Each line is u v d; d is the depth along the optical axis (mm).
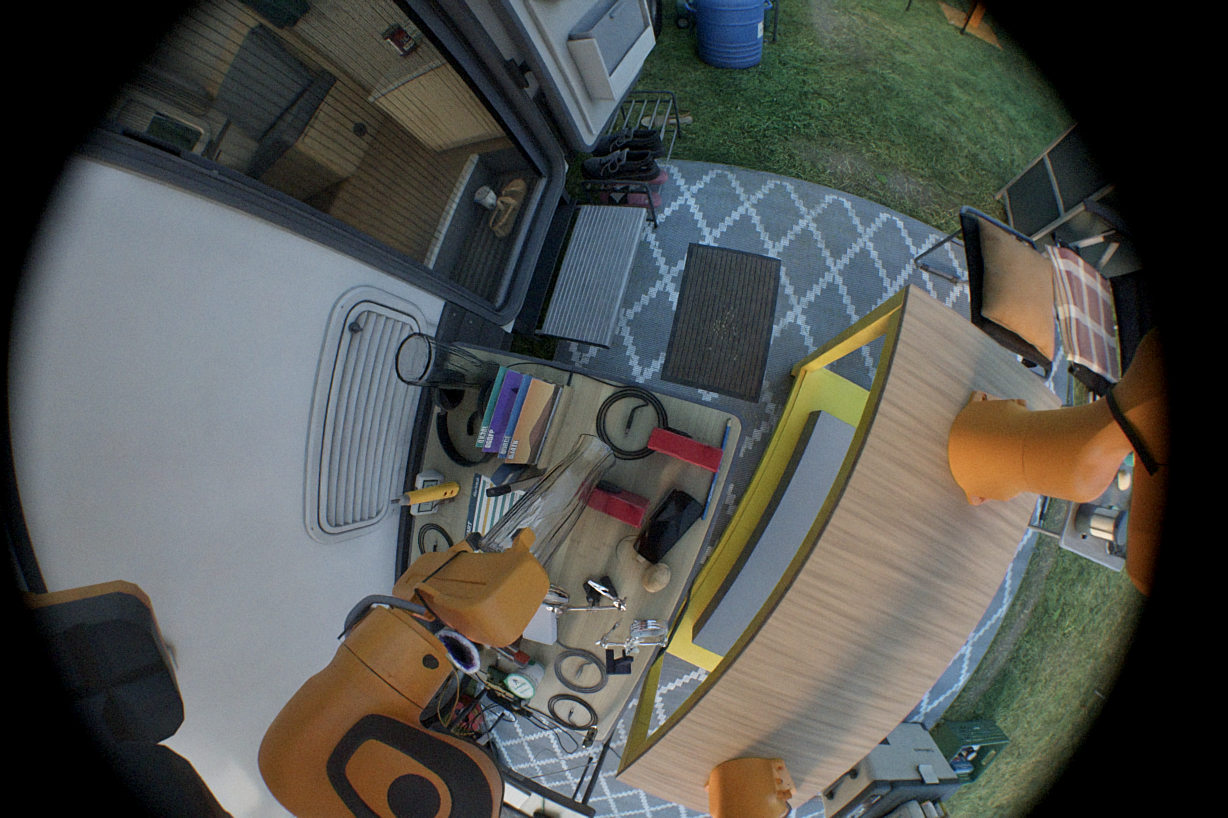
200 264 204
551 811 597
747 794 324
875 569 353
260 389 344
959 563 293
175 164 112
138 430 175
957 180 633
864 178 835
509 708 852
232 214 215
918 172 715
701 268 1106
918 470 332
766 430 1048
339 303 424
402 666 178
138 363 162
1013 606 575
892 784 448
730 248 1069
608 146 929
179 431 233
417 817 91
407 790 102
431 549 676
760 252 1030
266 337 332
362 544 613
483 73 462
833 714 354
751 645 417
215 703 246
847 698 348
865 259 879
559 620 570
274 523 403
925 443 327
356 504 573
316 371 430
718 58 932
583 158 1270
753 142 997
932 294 778
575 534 556
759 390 1054
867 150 805
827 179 897
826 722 356
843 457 751
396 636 191
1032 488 162
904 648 319
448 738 150
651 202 1002
